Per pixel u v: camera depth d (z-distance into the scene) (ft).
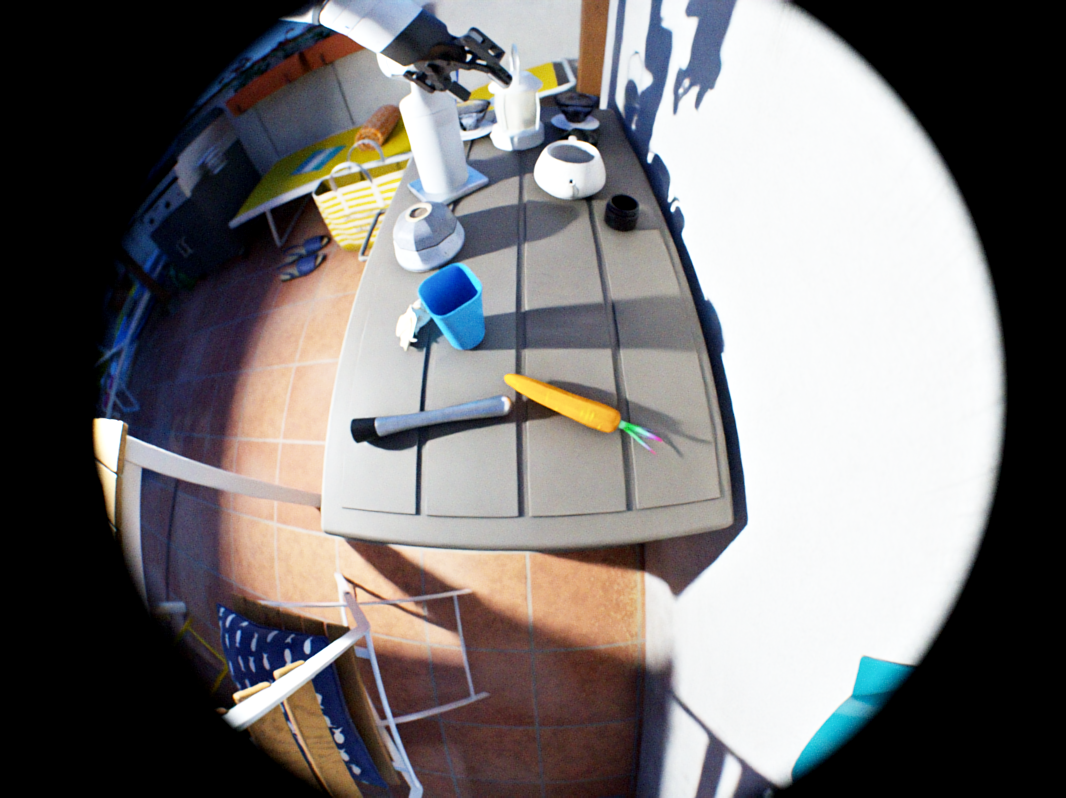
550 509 1.175
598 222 1.684
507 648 2.378
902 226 0.363
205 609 2.016
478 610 2.509
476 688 2.198
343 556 2.613
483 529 1.155
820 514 0.749
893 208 0.372
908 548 0.366
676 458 1.240
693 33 0.853
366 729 0.921
